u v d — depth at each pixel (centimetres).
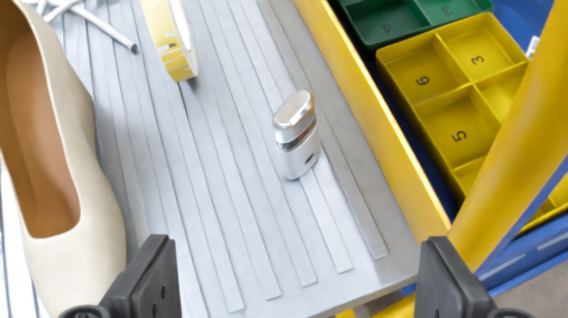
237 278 33.5
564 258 77.8
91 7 49.1
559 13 10.4
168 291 13.4
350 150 37.4
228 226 35.4
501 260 47.9
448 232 24.4
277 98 40.0
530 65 12.6
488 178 17.2
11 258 35.9
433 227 28.2
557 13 10.5
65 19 48.8
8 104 35.3
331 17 34.4
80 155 33.2
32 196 36.2
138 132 40.4
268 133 38.9
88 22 48.0
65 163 36.3
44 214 36.4
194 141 39.0
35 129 35.6
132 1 48.6
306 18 42.4
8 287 34.7
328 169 36.8
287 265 33.6
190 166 37.9
